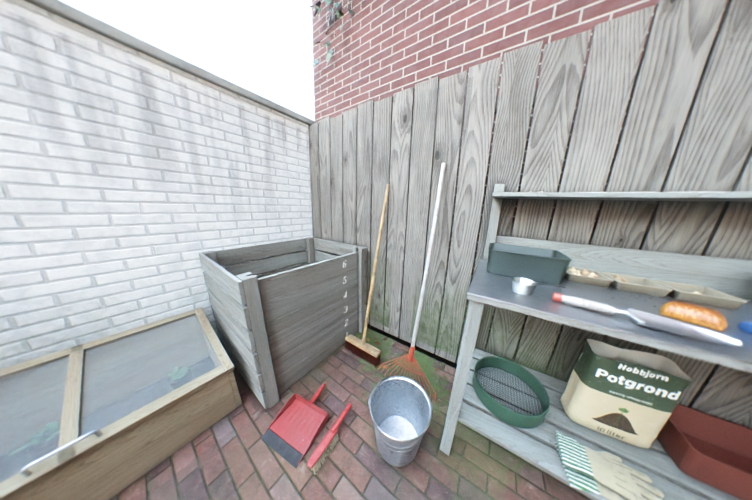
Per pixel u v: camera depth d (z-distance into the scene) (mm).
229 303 871
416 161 1125
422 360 1294
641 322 410
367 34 1383
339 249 1614
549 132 761
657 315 445
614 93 637
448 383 1115
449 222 1083
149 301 971
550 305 494
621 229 692
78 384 640
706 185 562
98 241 803
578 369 688
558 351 882
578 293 573
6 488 420
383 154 1245
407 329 1405
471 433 843
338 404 968
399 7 1212
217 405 830
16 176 626
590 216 737
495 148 885
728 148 527
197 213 1095
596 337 790
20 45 593
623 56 608
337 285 1275
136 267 915
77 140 719
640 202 651
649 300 528
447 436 741
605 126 666
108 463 564
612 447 599
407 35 1220
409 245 1263
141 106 845
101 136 766
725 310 471
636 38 585
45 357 683
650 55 576
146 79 842
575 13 787
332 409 940
